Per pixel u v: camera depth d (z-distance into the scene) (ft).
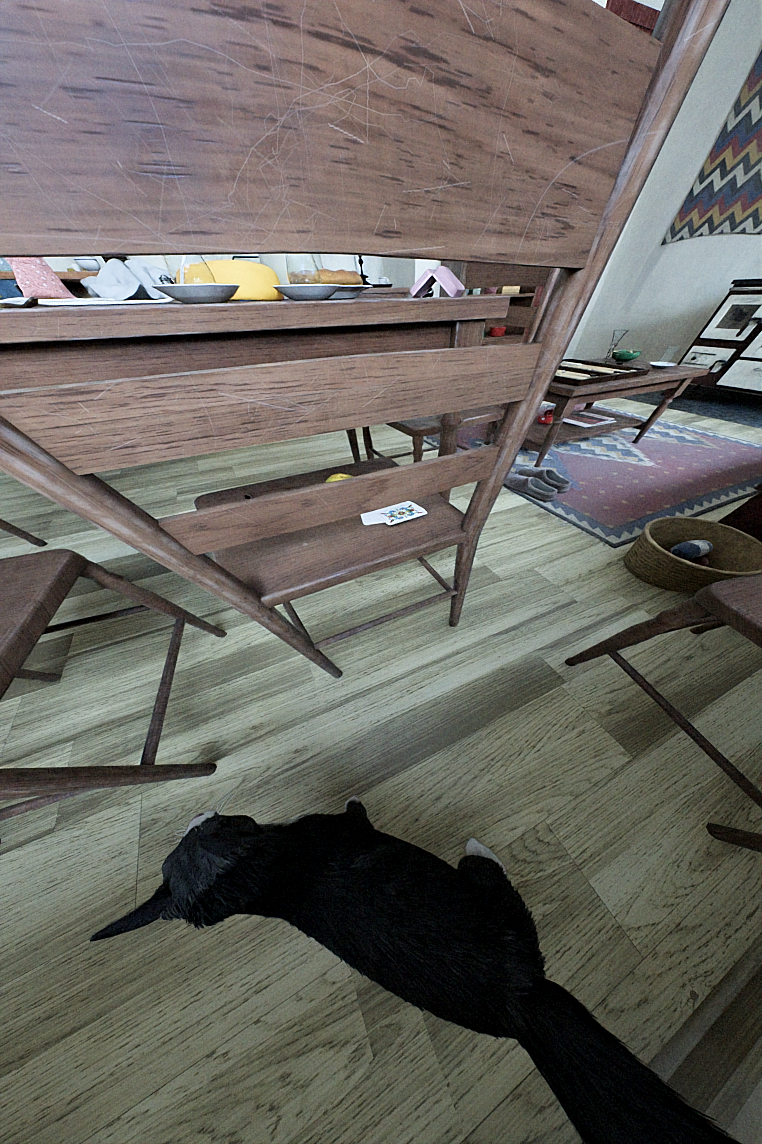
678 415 6.774
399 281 6.765
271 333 1.201
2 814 1.166
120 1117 1.047
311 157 0.313
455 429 1.978
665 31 0.369
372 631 2.547
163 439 0.503
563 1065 0.647
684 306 8.256
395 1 0.268
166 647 2.463
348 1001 1.212
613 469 4.745
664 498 4.063
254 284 1.492
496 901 1.025
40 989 1.245
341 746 1.899
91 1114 1.051
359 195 0.349
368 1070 1.103
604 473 4.642
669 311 8.555
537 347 0.690
